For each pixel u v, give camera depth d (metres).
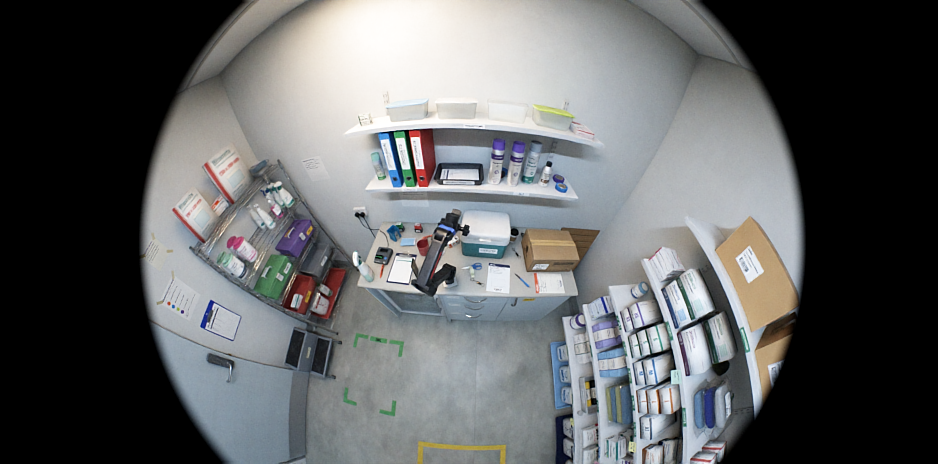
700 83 0.284
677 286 0.463
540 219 1.370
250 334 0.740
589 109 0.694
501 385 1.403
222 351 0.428
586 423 0.830
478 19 0.421
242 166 0.590
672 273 0.520
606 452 0.477
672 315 0.460
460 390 1.368
